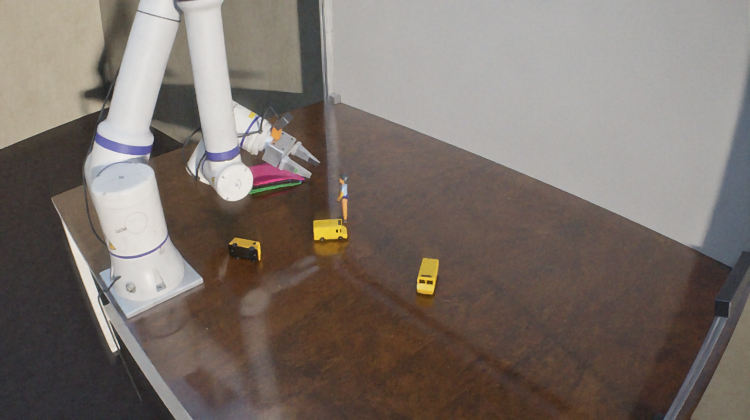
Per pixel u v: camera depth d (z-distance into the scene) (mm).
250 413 957
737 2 1032
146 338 1121
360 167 1827
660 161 1379
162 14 1163
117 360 2049
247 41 2799
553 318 1171
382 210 1585
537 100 1630
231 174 1304
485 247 1417
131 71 1192
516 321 1168
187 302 1232
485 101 1789
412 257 1384
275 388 1013
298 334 1146
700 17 1126
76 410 1797
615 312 1176
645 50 1289
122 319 1172
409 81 2023
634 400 946
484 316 1186
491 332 1141
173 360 1068
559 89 1553
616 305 1197
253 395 996
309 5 2340
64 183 3446
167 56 1238
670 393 949
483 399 982
